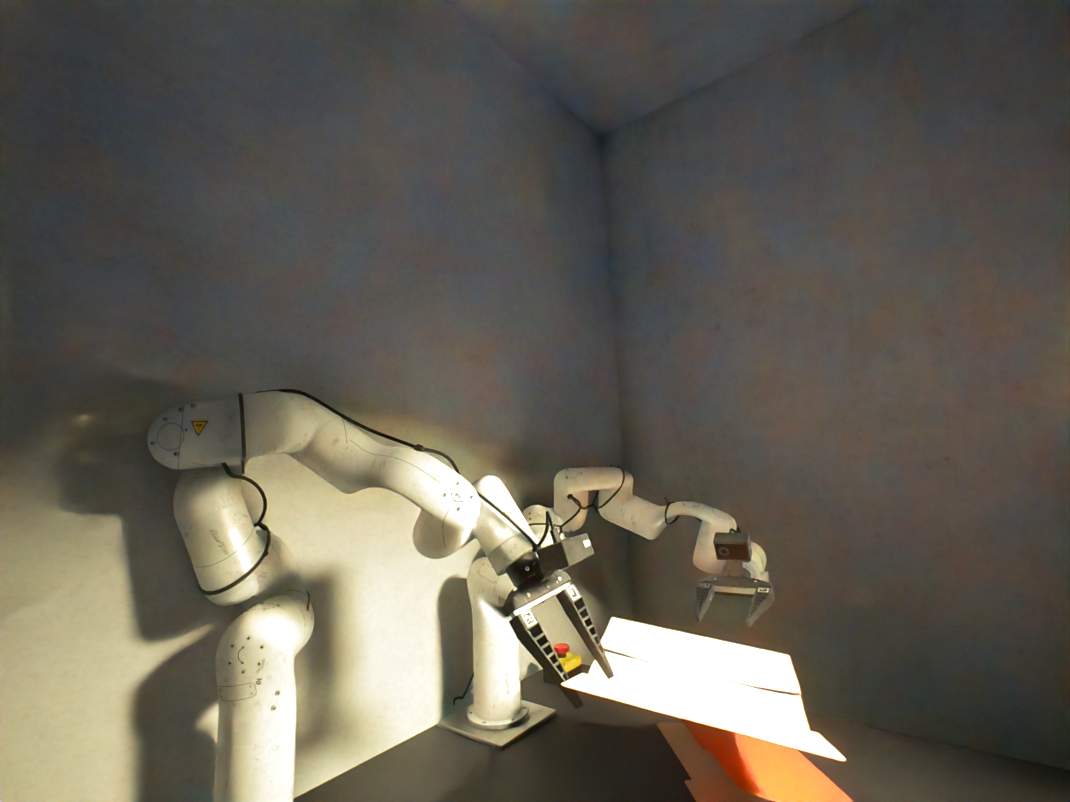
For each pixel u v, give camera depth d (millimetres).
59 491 704
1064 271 1223
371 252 1154
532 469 1485
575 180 1896
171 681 771
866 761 872
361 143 1172
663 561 1756
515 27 1572
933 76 1424
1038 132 1278
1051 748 1156
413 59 1336
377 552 1065
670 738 923
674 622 1711
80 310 747
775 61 1698
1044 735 1165
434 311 1275
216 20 955
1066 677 1153
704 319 1755
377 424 1106
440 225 1331
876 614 1378
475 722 1030
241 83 976
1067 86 1254
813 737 600
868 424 1433
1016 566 1221
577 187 1901
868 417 1435
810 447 1516
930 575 1317
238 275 924
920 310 1387
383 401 1125
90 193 774
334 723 950
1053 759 1152
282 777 697
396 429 1142
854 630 1404
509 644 1064
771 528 1558
